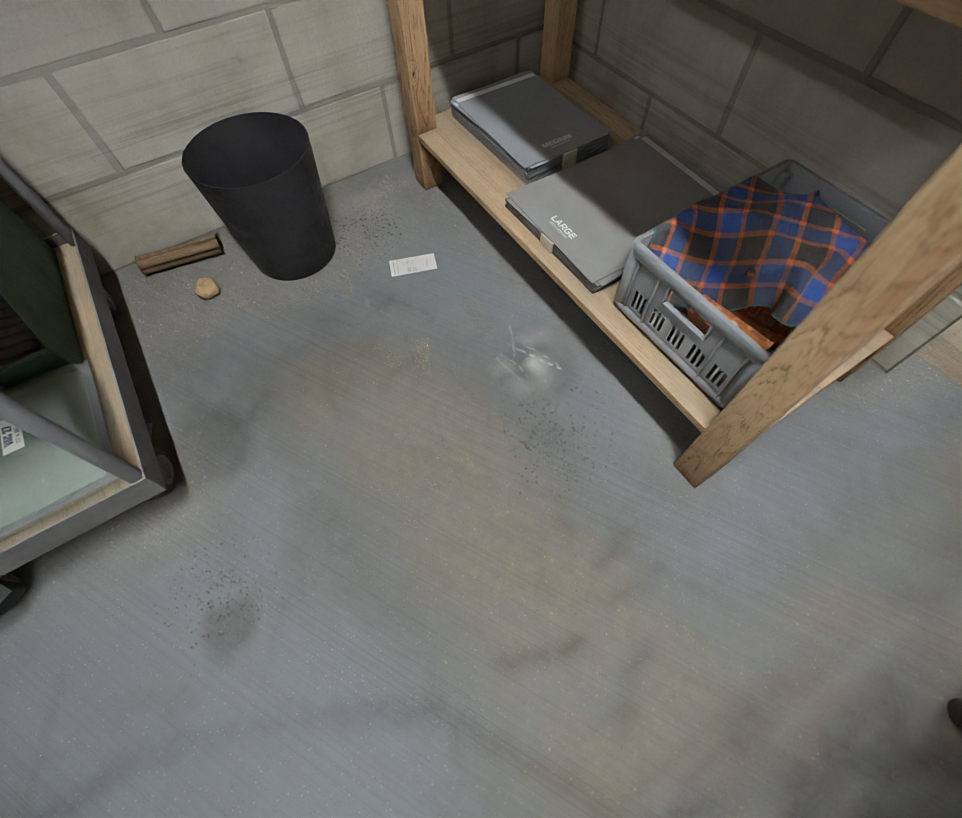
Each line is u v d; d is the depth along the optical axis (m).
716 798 0.704
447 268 1.247
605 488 0.943
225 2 0.991
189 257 1.246
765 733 0.742
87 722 0.767
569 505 0.927
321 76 1.193
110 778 0.731
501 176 1.166
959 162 0.374
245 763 0.736
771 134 1.024
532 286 1.210
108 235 1.193
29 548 0.749
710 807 0.699
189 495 0.953
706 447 0.837
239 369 1.102
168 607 0.850
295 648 0.814
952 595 0.834
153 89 1.031
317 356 1.116
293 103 1.204
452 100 1.259
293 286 1.227
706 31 1.035
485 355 1.107
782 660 0.790
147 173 1.141
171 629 0.832
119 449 0.834
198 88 1.074
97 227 1.167
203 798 0.716
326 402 1.053
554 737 0.745
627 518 0.912
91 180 1.091
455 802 0.708
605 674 0.785
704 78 1.090
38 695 0.787
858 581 0.848
